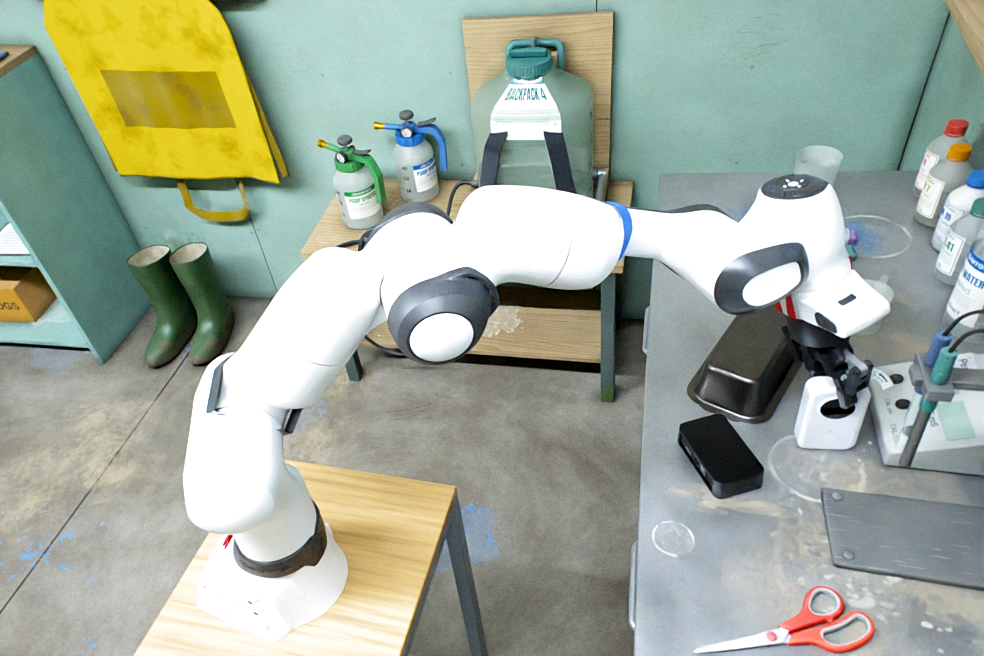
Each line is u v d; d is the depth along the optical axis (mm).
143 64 2361
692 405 1275
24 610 2142
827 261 949
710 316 1429
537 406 2453
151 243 2980
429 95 2312
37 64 2523
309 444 2446
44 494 2430
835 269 961
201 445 915
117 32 2308
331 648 1116
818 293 971
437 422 2451
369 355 2725
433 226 874
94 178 2763
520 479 2250
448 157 2436
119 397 2713
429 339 797
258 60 2366
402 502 1284
